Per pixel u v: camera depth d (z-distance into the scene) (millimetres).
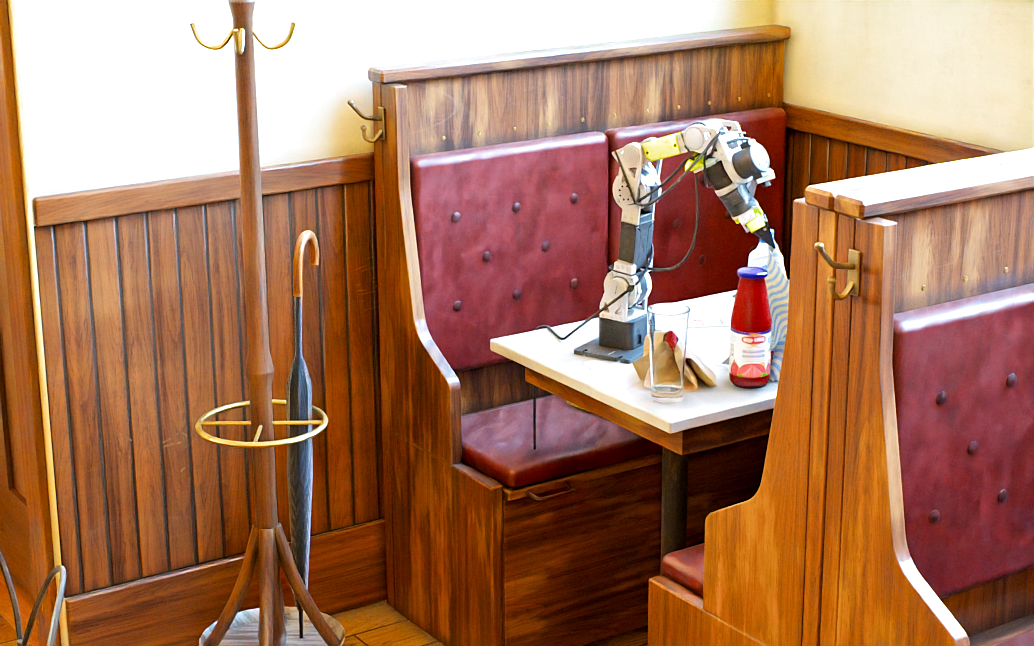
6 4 3665
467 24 4208
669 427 3404
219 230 3986
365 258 4202
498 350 3853
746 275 3508
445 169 4108
